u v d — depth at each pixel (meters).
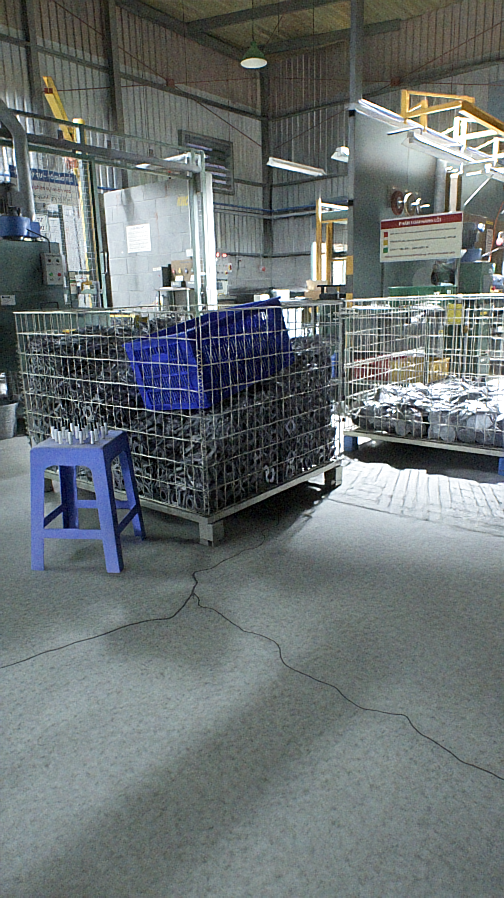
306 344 2.898
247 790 1.172
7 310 4.176
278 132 11.494
